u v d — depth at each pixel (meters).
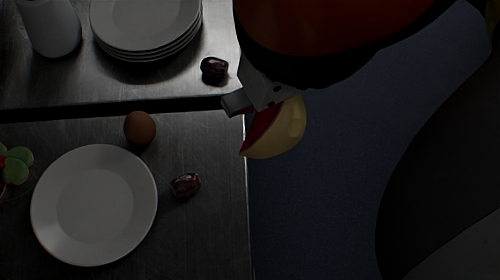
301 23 0.301
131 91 0.878
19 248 0.771
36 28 0.842
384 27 0.302
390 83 1.941
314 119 1.886
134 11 0.905
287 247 1.700
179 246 0.769
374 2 0.279
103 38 0.871
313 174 1.801
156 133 0.845
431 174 0.214
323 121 1.882
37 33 0.851
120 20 0.898
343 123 1.877
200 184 0.792
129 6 0.910
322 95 1.926
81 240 0.767
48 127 0.855
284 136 0.527
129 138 0.806
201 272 0.752
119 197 0.794
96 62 0.904
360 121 1.879
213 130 0.845
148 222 0.766
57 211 0.786
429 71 1.959
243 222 0.782
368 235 1.709
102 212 0.784
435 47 2.004
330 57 0.345
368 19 0.292
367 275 1.655
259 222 1.737
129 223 0.776
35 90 0.885
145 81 0.886
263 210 1.753
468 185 0.201
